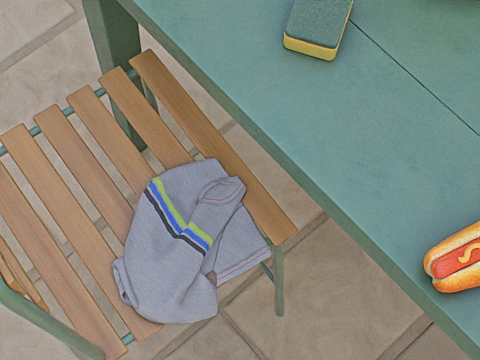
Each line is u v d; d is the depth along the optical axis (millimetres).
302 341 1533
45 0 1868
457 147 874
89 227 1131
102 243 1121
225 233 1130
